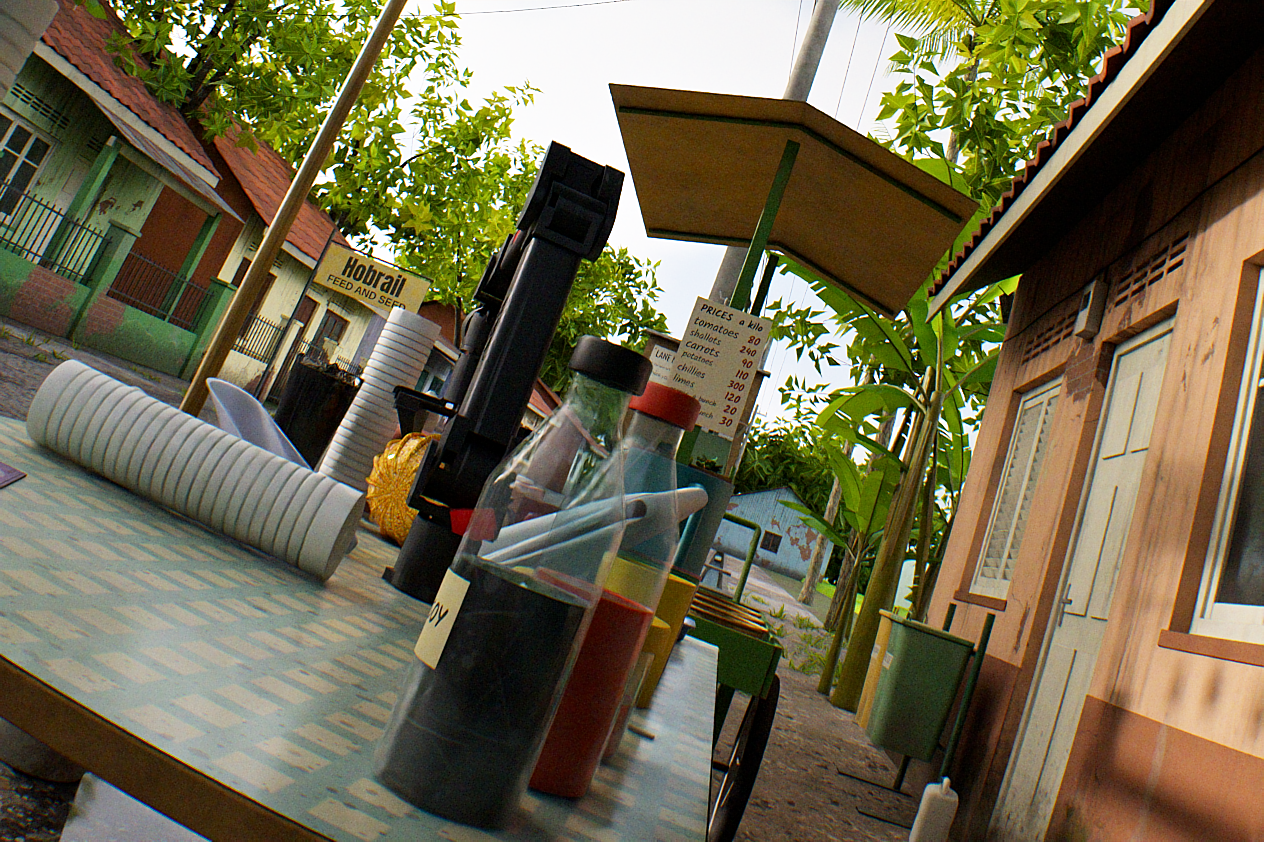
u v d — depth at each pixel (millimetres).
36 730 317
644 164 3451
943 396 8082
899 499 7852
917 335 8572
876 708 4319
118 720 324
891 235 3281
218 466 741
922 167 7985
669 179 3561
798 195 3502
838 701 7259
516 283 1010
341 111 2207
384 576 859
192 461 739
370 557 959
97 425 741
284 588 663
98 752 315
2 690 323
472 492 898
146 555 582
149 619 460
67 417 741
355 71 2242
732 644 2370
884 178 2887
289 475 754
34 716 319
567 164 1142
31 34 537
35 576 440
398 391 1244
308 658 518
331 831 311
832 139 2927
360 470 1281
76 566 489
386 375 1324
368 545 1033
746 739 2797
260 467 750
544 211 1047
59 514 578
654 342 5918
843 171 3076
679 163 3400
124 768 313
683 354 2684
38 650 352
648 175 3549
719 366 2668
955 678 4244
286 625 567
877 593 7550
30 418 741
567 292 1022
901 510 7515
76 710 321
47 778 1611
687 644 1258
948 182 8054
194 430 762
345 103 2215
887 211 3129
